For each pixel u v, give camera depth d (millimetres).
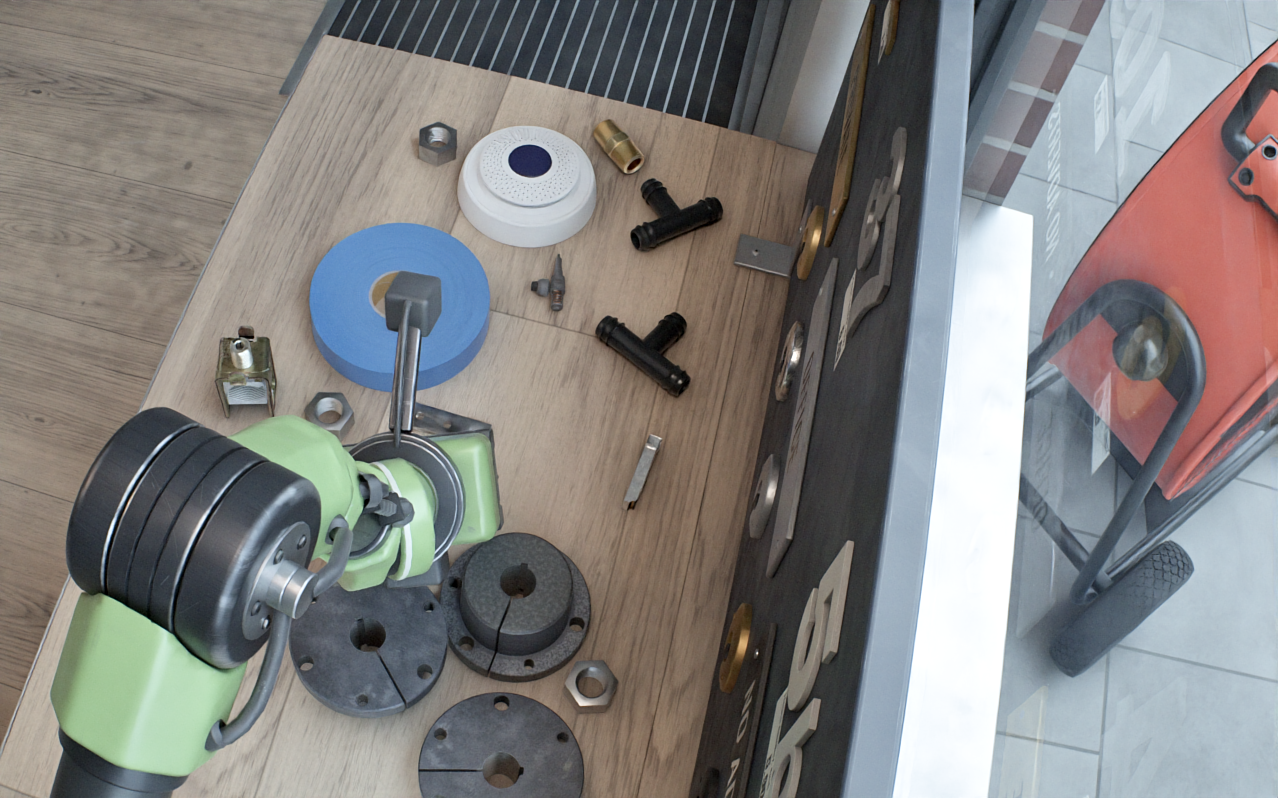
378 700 794
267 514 384
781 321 1033
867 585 458
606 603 898
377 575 594
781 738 548
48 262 1737
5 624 1476
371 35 2010
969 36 596
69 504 1565
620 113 1121
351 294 966
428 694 850
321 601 821
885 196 618
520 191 1020
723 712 768
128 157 1844
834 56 1034
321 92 1095
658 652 885
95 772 397
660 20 2100
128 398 1650
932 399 490
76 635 398
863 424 550
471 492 687
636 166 1086
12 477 1572
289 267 1002
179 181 1832
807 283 910
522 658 857
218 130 1887
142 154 1849
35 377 1646
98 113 1879
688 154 1107
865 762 417
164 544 379
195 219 1802
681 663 883
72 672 394
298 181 1045
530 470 942
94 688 389
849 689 441
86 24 1969
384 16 2034
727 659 757
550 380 980
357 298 965
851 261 710
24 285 1714
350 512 480
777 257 1059
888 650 437
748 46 2094
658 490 946
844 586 492
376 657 807
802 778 479
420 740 834
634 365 996
